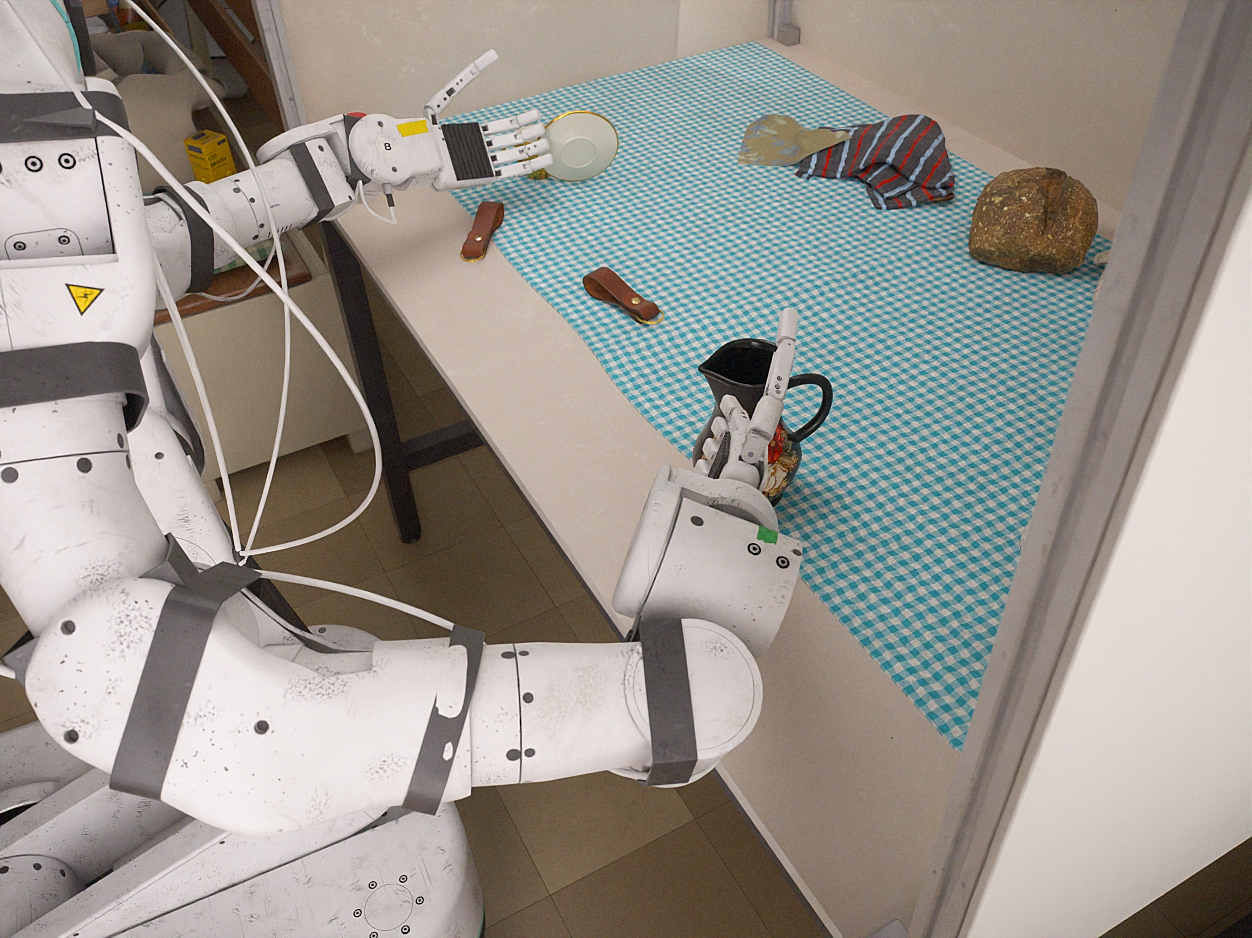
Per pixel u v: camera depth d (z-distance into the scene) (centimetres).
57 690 49.9
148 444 82.3
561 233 140.7
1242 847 159.3
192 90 226.3
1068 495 37.3
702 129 162.6
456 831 125.2
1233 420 34.4
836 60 180.6
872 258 132.2
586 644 59.7
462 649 57.4
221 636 51.2
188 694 50.6
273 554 213.2
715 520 62.8
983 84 153.2
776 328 122.4
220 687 51.0
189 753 50.7
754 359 95.6
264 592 109.7
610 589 94.1
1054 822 50.4
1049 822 50.1
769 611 61.1
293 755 52.0
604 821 166.6
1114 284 32.1
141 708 50.3
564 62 175.1
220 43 254.0
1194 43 27.2
